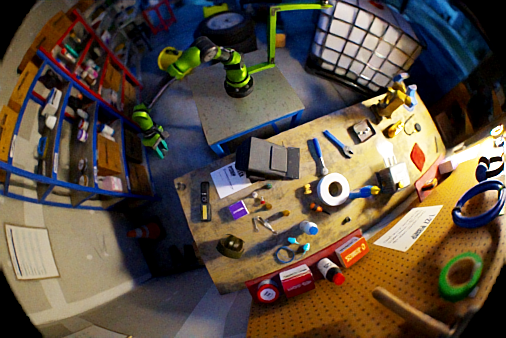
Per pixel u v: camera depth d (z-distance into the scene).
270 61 0.832
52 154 0.516
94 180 0.871
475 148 0.330
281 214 0.787
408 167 0.774
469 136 0.496
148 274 1.415
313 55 1.693
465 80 0.694
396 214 0.661
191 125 1.945
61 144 0.858
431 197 0.476
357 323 0.206
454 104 0.861
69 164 0.927
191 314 0.542
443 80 1.928
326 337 0.211
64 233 0.653
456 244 0.159
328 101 1.894
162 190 1.786
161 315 0.545
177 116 1.995
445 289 0.080
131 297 0.831
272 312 0.409
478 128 0.388
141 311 0.586
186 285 1.002
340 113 0.885
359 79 1.689
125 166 1.323
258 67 0.857
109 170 1.140
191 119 1.965
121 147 1.349
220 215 0.806
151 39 2.590
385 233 0.536
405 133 0.825
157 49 2.440
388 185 0.696
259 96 0.910
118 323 0.400
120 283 0.976
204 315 0.520
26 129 0.400
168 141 1.923
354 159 0.818
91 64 1.040
